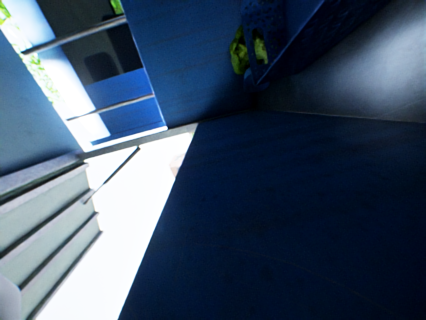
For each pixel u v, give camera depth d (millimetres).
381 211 60
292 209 75
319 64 245
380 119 167
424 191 63
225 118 551
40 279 578
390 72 151
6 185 387
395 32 138
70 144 653
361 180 81
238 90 609
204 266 58
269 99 484
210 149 213
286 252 56
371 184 76
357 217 61
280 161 128
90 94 651
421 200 60
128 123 732
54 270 645
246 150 175
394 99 154
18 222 464
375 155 101
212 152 198
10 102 463
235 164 145
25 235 491
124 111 702
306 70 280
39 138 530
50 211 581
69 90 640
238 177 120
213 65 557
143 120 732
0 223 413
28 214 493
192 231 77
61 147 609
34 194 483
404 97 145
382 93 164
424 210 55
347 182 83
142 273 61
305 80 291
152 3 452
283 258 54
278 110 441
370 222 57
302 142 157
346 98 212
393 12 136
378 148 108
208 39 514
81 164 700
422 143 99
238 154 169
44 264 575
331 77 228
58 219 602
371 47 163
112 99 671
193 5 464
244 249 61
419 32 122
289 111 382
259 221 73
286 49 184
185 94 600
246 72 417
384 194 68
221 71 569
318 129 186
